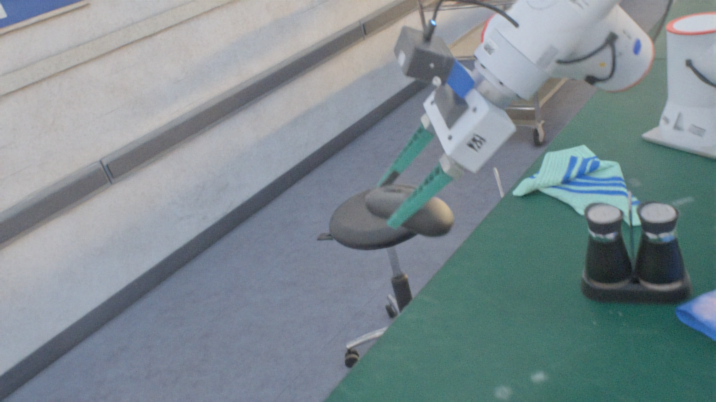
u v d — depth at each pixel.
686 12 1.876
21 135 2.304
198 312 2.545
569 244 1.007
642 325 0.815
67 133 2.435
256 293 2.564
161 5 2.691
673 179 1.099
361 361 0.885
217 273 2.782
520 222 1.098
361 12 3.719
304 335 2.247
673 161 1.152
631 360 0.769
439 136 0.679
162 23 2.686
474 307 0.928
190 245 2.933
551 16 0.607
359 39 3.707
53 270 2.451
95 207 2.557
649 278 0.834
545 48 0.619
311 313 2.353
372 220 1.728
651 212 0.815
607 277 0.853
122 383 2.260
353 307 2.322
